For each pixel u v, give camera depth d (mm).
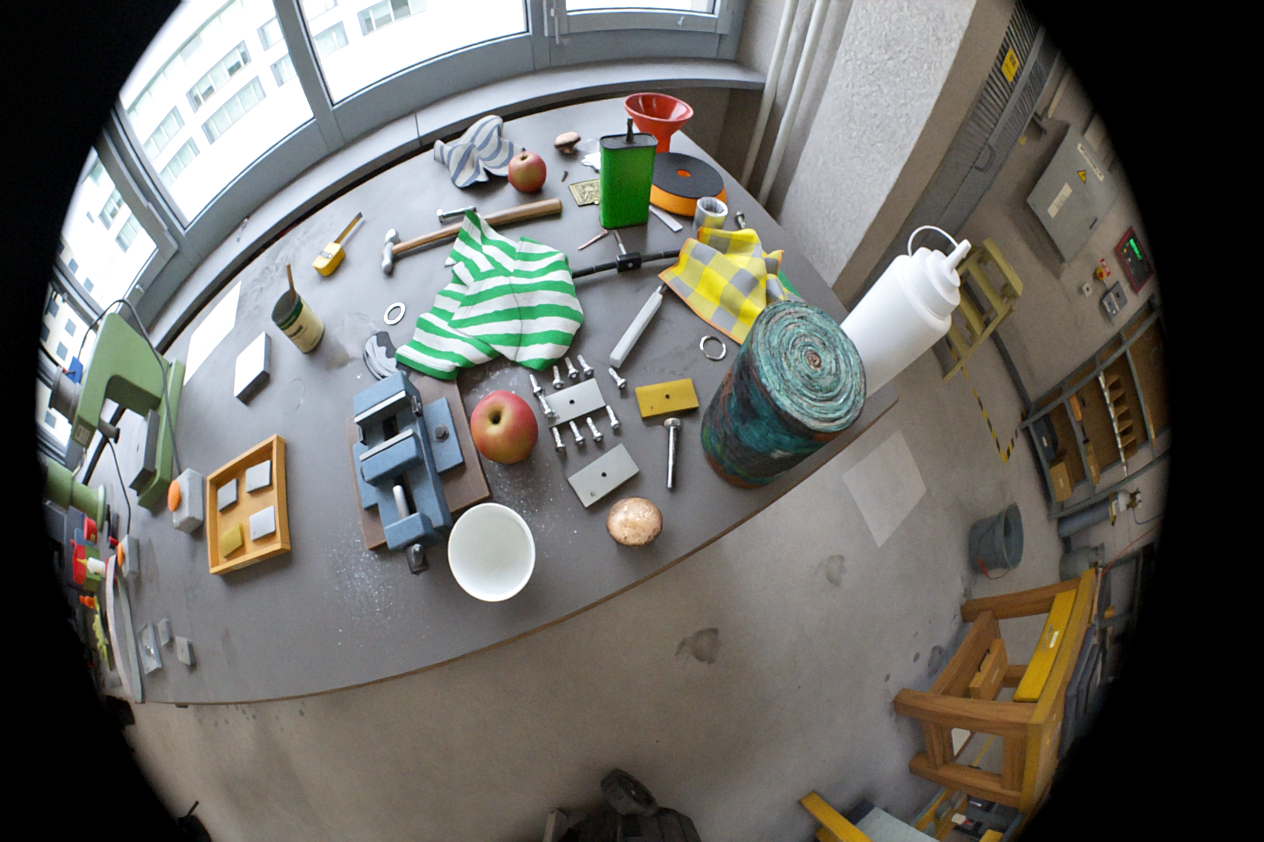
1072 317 783
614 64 707
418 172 551
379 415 314
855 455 1272
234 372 394
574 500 344
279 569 296
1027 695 282
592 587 315
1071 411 836
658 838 564
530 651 1025
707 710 949
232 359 404
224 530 298
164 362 344
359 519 327
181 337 436
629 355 400
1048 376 1120
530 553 289
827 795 748
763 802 778
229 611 260
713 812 780
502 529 304
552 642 1039
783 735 889
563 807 801
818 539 1156
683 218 488
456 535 267
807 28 519
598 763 878
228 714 685
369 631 285
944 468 1244
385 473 288
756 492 347
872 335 243
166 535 275
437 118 594
